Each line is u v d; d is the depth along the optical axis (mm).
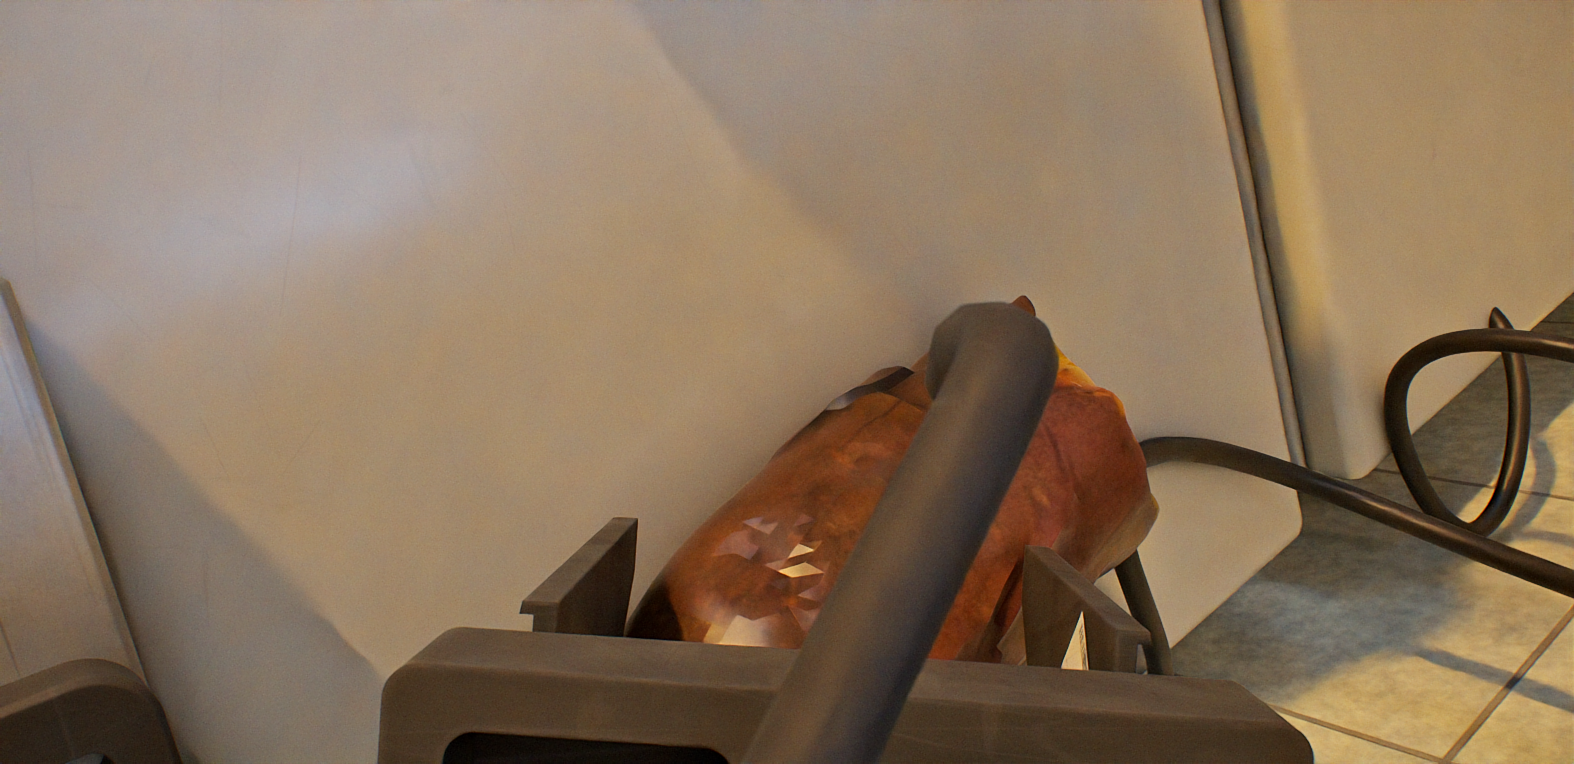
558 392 250
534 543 250
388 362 229
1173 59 351
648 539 265
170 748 189
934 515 71
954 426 74
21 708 177
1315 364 421
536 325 246
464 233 236
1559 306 619
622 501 260
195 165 208
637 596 265
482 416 241
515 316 243
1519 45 465
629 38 252
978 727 141
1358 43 403
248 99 212
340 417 225
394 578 234
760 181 274
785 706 66
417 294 231
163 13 203
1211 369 373
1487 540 348
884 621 68
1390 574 463
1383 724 395
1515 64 465
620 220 254
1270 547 399
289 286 218
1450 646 418
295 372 220
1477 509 484
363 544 230
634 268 257
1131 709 142
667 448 266
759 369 278
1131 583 333
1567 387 547
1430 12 427
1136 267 349
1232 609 472
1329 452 432
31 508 184
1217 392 376
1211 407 375
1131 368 352
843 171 287
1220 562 384
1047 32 321
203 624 215
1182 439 358
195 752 216
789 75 276
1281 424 398
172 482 210
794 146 278
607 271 254
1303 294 413
